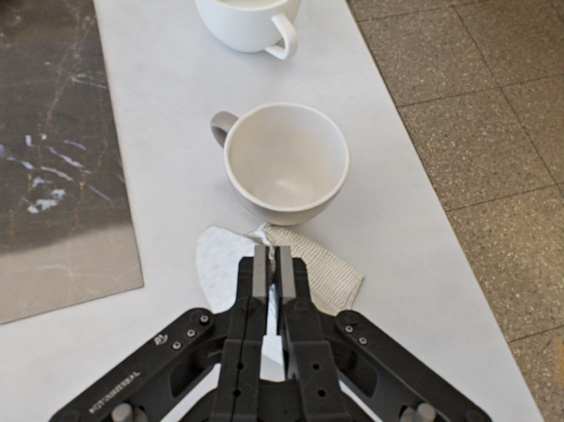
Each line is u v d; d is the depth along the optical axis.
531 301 1.167
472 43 1.535
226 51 0.390
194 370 0.149
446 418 0.119
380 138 0.364
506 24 1.584
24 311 0.286
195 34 0.395
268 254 0.182
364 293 0.309
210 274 0.268
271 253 0.185
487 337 0.303
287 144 0.314
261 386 0.125
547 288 1.185
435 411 0.121
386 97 0.382
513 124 1.403
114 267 0.301
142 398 0.124
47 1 0.395
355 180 0.346
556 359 1.109
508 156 1.351
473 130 1.382
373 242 0.325
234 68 0.383
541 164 1.348
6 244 0.303
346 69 0.391
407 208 0.339
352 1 1.577
